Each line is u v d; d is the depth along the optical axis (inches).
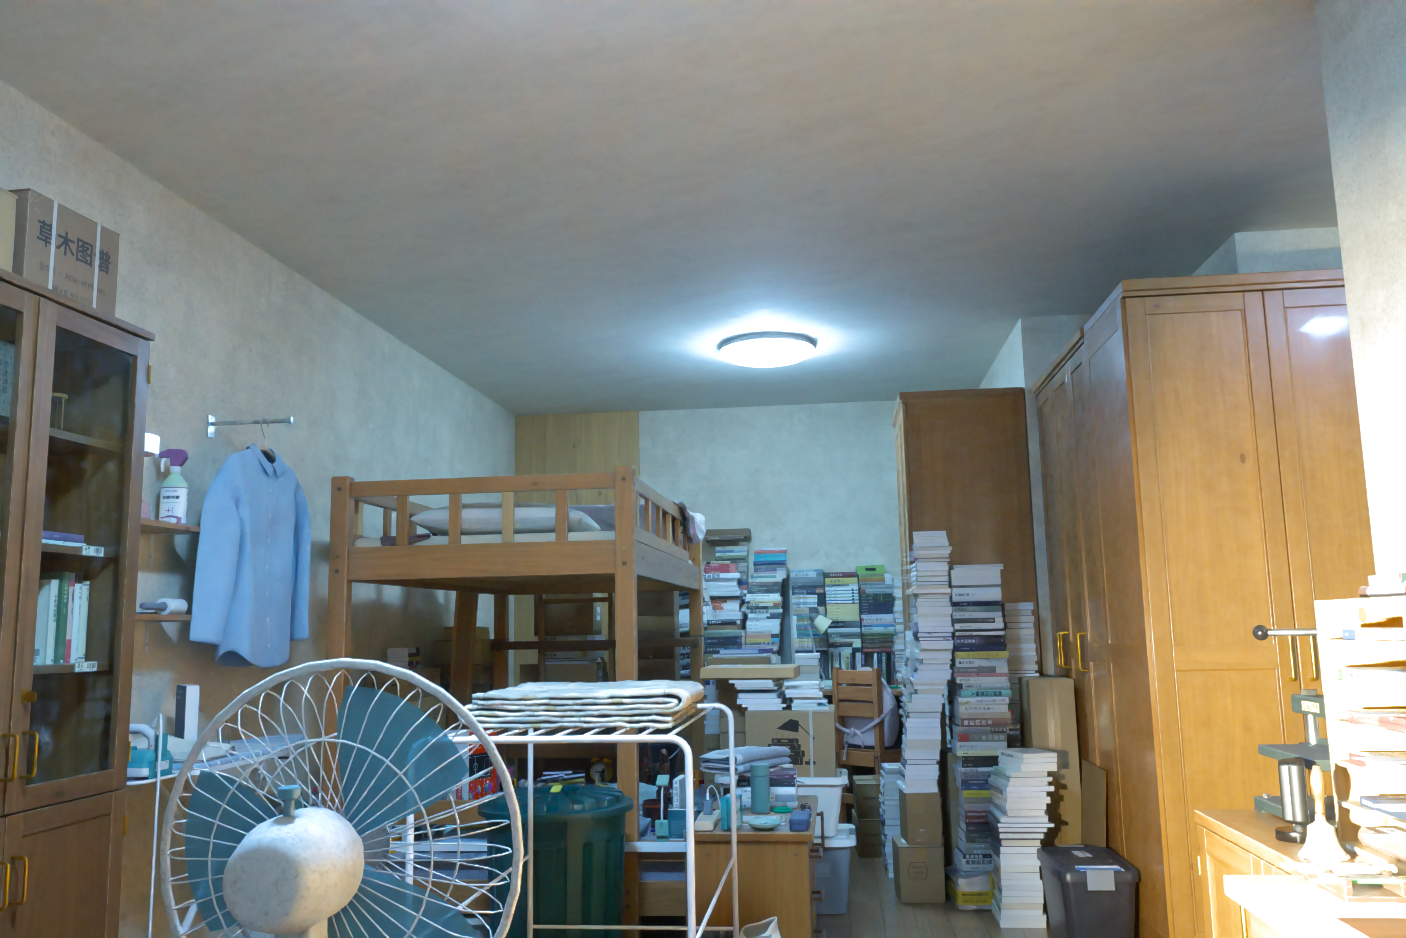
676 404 297.80
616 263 182.20
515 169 144.36
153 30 109.66
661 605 245.61
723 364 253.62
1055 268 189.37
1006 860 168.17
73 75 118.08
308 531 161.20
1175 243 177.97
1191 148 142.10
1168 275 194.49
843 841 175.23
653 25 110.59
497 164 142.71
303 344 185.04
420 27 110.10
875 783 221.97
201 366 154.60
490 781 198.70
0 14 106.33
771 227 167.20
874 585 285.92
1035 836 168.50
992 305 210.72
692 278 190.82
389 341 221.56
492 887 137.24
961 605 191.53
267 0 104.89
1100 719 174.12
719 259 181.25
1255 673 142.13
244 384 165.83
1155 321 149.98
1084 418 177.38
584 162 142.63
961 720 186.30
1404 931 55.34
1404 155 93.28
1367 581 142.13
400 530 165.04
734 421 302.74
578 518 166.51
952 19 110.59
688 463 302.58
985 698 187.19
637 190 152.08
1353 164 102.25
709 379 268.64
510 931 134.08
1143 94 127.21
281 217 159.27
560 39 112.85
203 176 144.58
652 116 130.21
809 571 288.52
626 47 114.66
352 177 145.85
